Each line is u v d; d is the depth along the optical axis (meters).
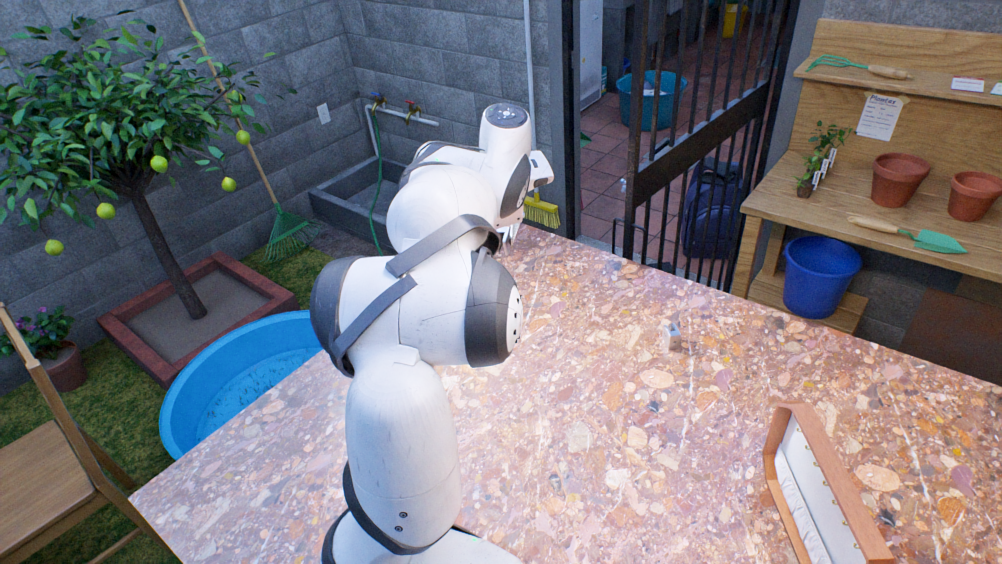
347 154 3.861
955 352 2.246
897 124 1.954
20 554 1.684
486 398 1.343
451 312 0.553
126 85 2.390
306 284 3.246
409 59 3.313
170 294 3.153
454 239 0.591
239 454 1.280
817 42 1.976
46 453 1.893
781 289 2.424
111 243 2.911
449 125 3.391
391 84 3.527
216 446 1.303
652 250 3.214
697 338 1.433
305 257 3.458
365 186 3.971
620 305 1.553
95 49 2.595
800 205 1.921
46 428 1.978
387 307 0.557
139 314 3.051
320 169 3.734
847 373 1.308
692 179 3.085
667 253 3.181
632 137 1.603
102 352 2.946
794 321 1.450
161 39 2.639
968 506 1.048
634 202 1.729
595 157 4.133
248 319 2.846
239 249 3.473
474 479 1.180
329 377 1.439
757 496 1.098
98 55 2.255
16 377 2.778
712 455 1.175
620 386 1.336
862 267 2.302
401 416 0.522
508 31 2.781
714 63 1.796
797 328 1.430
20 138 2.141
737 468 1.148
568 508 1.113
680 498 1.109
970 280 2.084
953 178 1.758
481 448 1.237
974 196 1.706
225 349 2.646
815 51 1.994
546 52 2.707
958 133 1.861
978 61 1.738
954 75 1.778
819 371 1.319
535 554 1.049
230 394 2.637
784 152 2.262
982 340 2.161
